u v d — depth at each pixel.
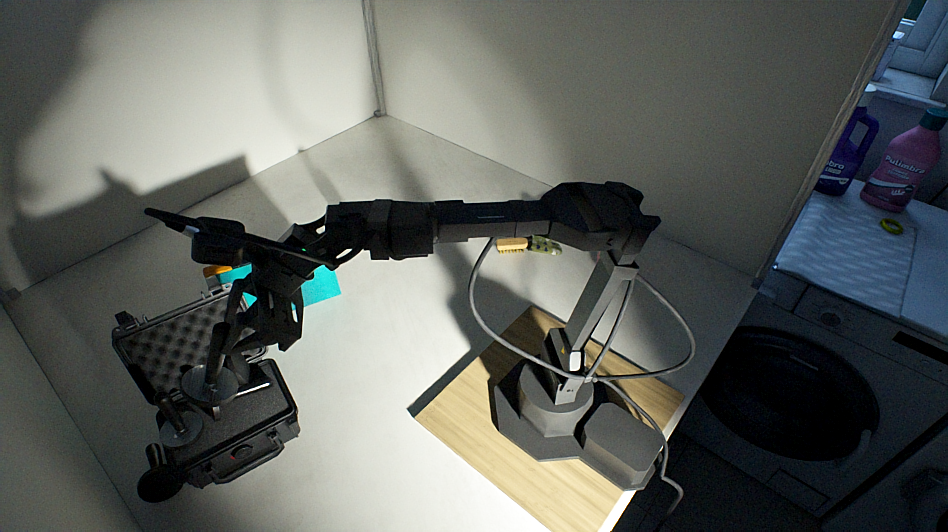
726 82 0.970
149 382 0.824
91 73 1.066
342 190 1.419
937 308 1.075
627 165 1.221
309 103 1.518
